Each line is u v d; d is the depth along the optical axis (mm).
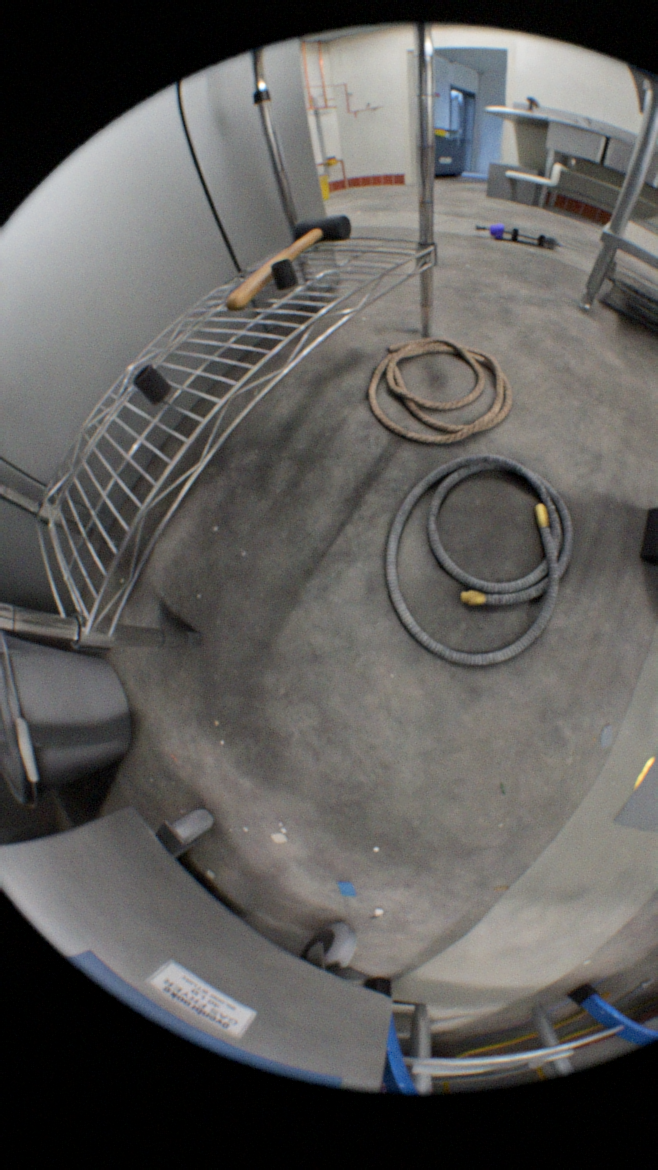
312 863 258
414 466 413
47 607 278
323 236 309
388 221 826
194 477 227
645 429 439
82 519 330
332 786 297
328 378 471
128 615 355
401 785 298
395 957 191
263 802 285
